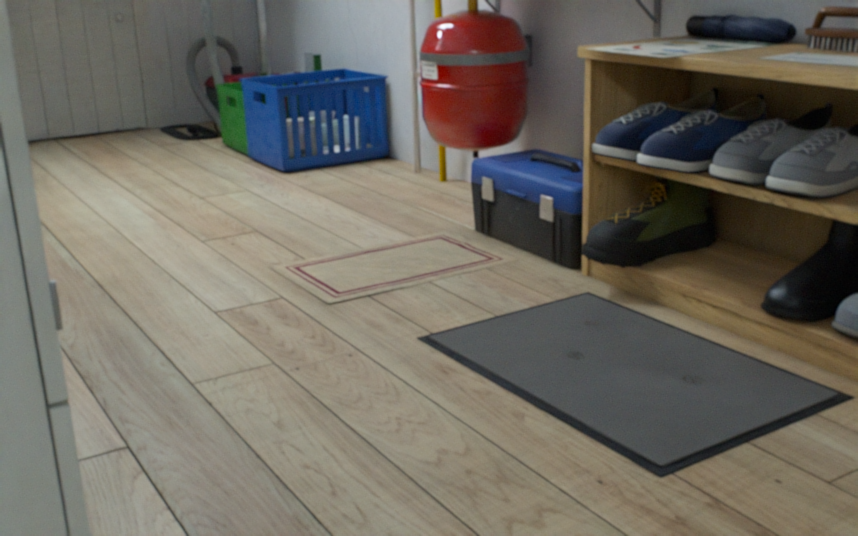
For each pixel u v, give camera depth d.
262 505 1.248
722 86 2.004
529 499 1.243
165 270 2.192
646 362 1.618
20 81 3.696
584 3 2.330
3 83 0.793
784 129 1.694
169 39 3.955
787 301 1.610
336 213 2.619
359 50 3.352
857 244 1.657
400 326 1.824
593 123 1.964
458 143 2.446
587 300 1.906
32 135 3.766
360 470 1.324
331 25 3.499
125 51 3.865
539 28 2.493
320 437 1.418
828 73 1.447
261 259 2.249
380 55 3.232
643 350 1.665
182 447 1.402
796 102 1.857
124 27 3.841
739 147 1.660
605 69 1.945
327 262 2.201
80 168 3.285
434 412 1.483
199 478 1.317
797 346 1.622
